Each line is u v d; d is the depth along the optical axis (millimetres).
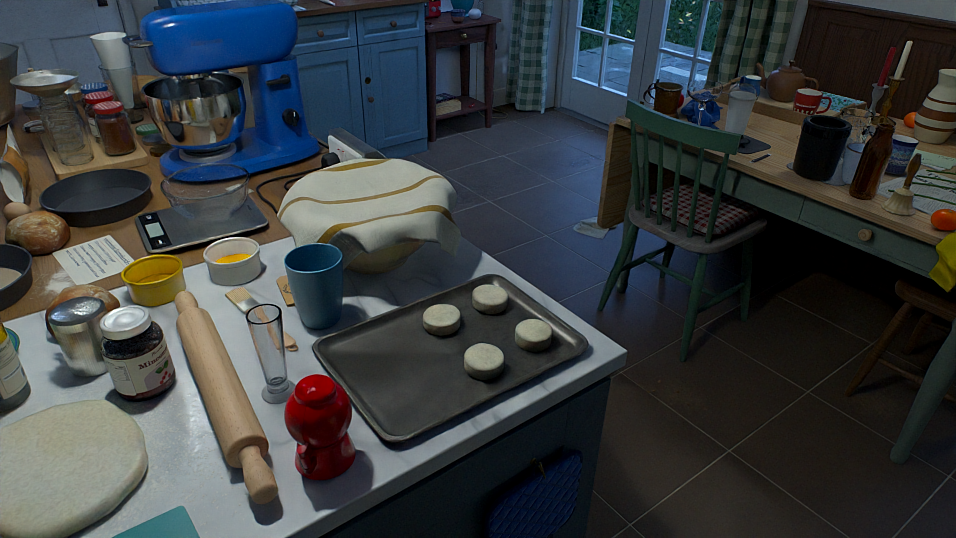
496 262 1187
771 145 2160
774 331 2540
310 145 1567
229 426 775
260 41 1418
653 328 2545
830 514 1830
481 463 872
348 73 3489
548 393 899
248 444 763
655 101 2327
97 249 1205
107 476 742
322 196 1125
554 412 929
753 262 2974
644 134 2164
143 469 762
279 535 706
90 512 704
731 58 3213
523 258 2975
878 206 1787
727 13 3258
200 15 1331
